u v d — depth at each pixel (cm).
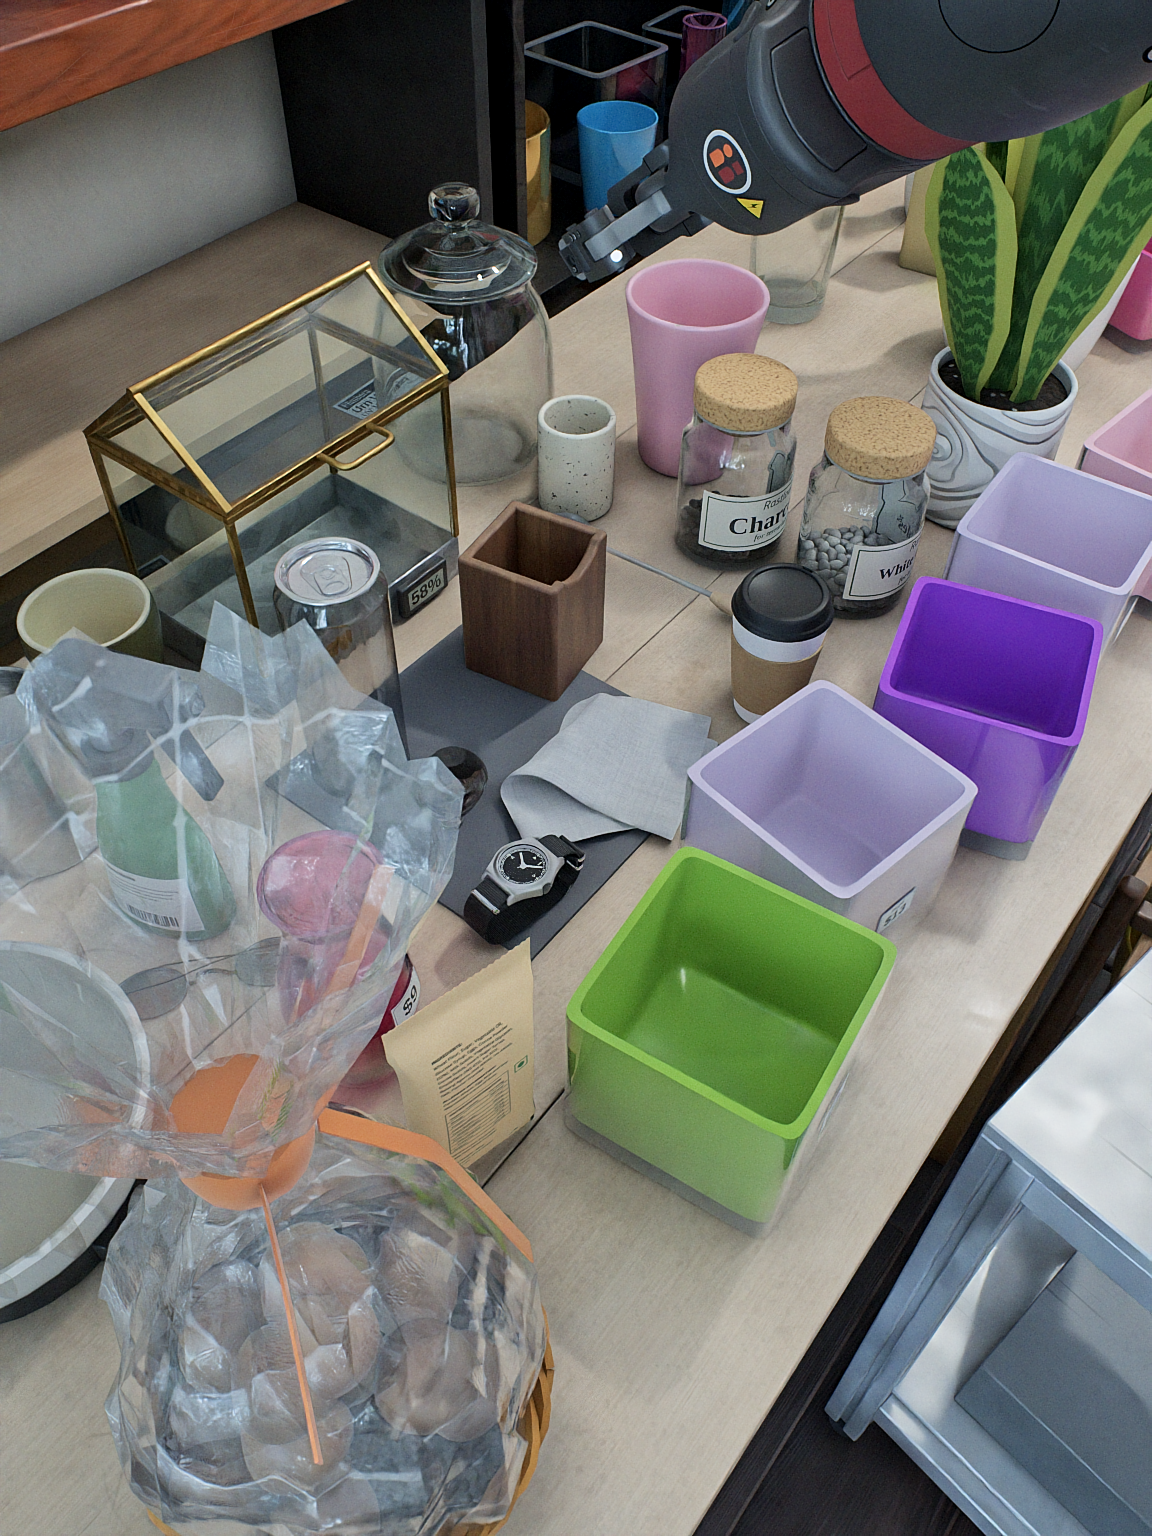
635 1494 56.2
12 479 98.2
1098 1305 110.3
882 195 144.2
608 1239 63.9
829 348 121.6
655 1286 62.3
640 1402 58.7
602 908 77.5
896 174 45.3
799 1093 67.8
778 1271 62.8
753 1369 59.8
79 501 96.3
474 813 82.0
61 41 76.2
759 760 75.2
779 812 80.9
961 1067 70.4
